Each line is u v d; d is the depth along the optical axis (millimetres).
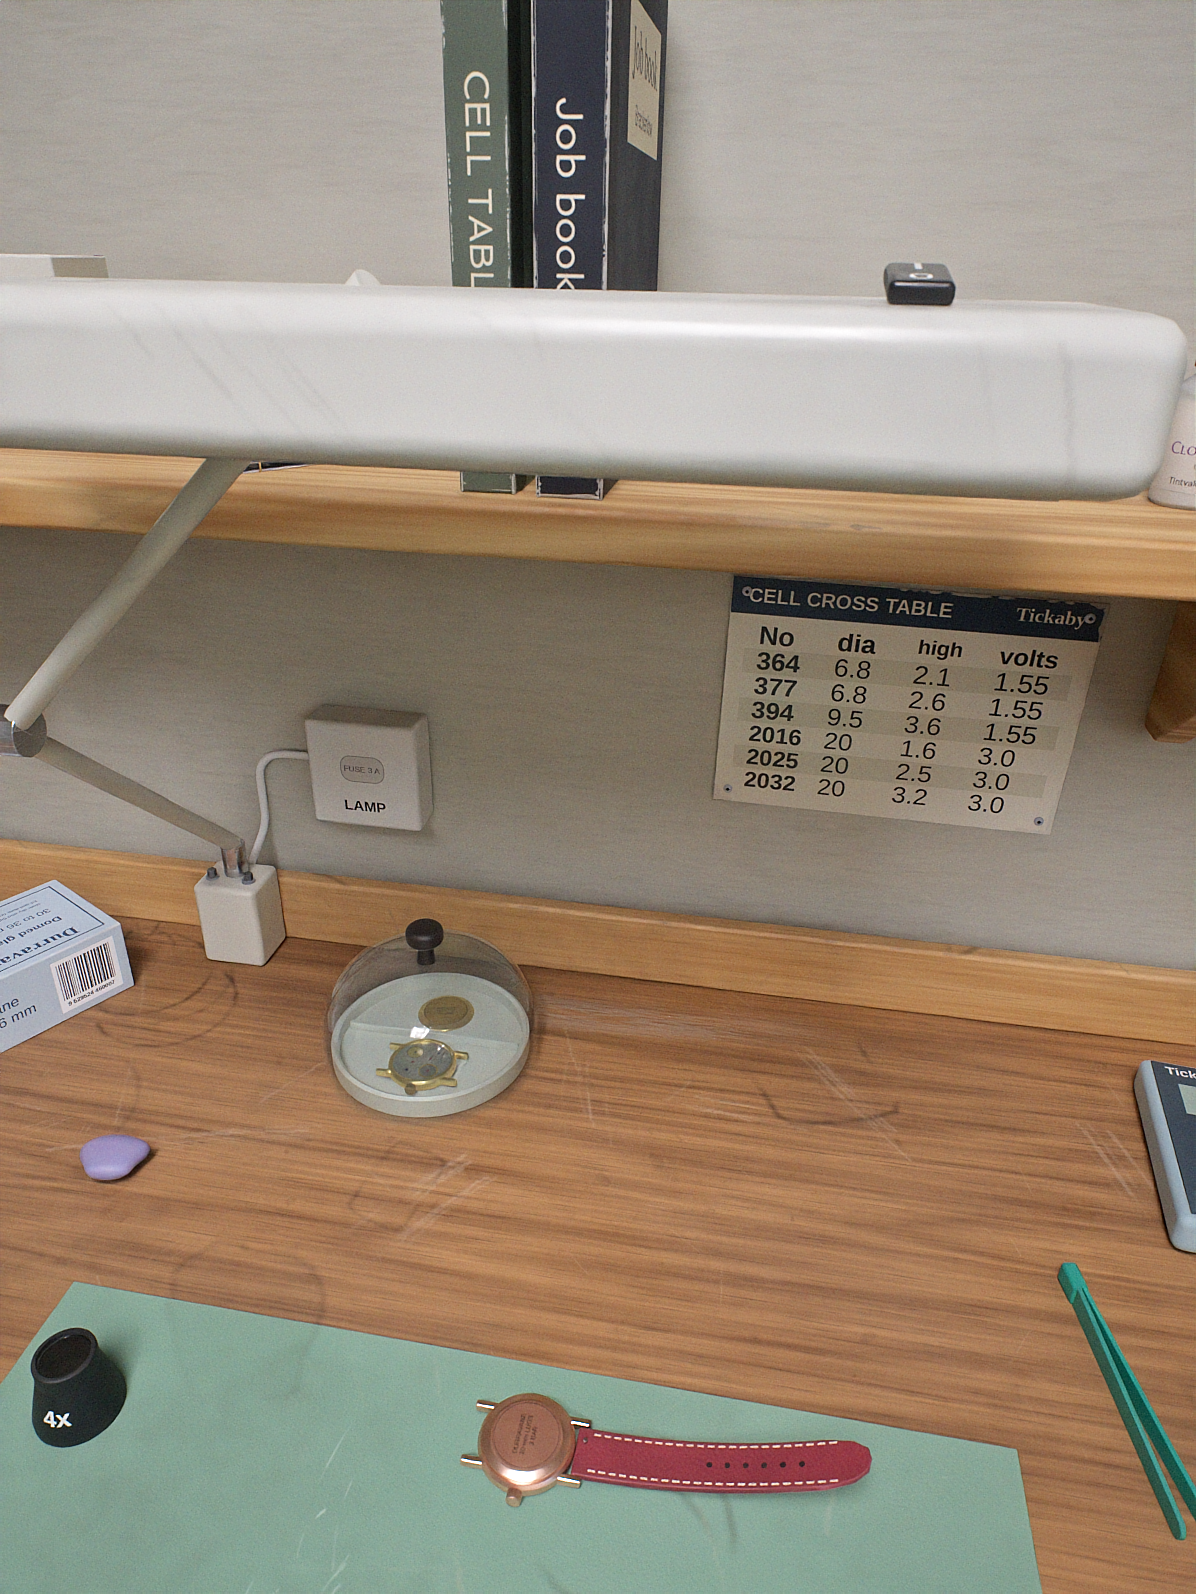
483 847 735
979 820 659
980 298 534
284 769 735
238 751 735
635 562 422
